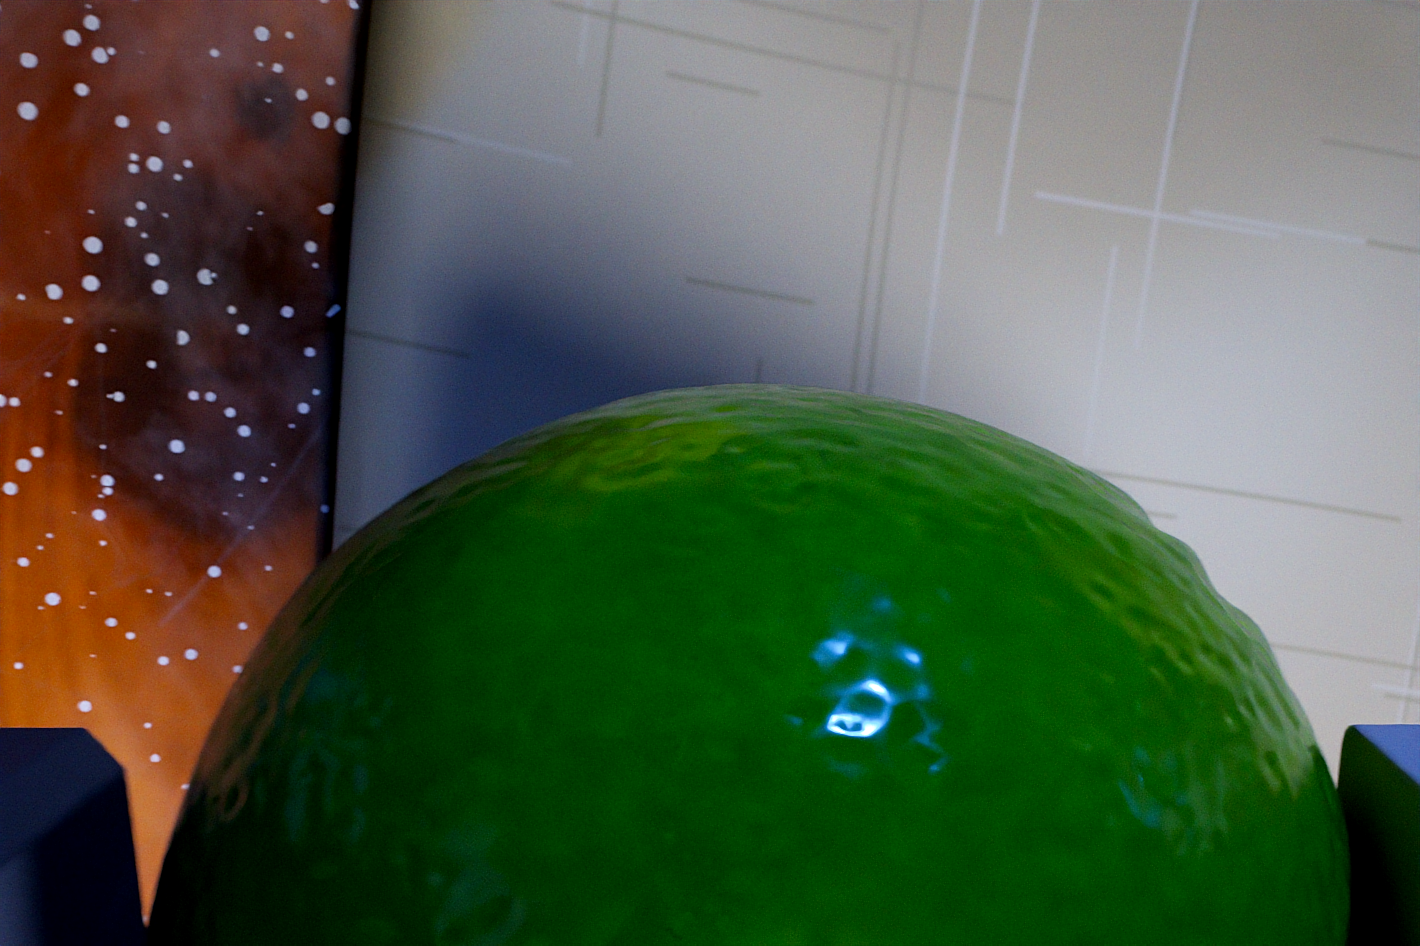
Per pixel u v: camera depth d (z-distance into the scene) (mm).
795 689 79
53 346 183
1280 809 87
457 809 79
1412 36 201
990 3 193
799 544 82
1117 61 196
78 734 103
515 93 185
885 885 77
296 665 88
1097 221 198
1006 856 78
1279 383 205
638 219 190
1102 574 86
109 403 185
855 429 89
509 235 187
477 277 187
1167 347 202
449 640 83
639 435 90
